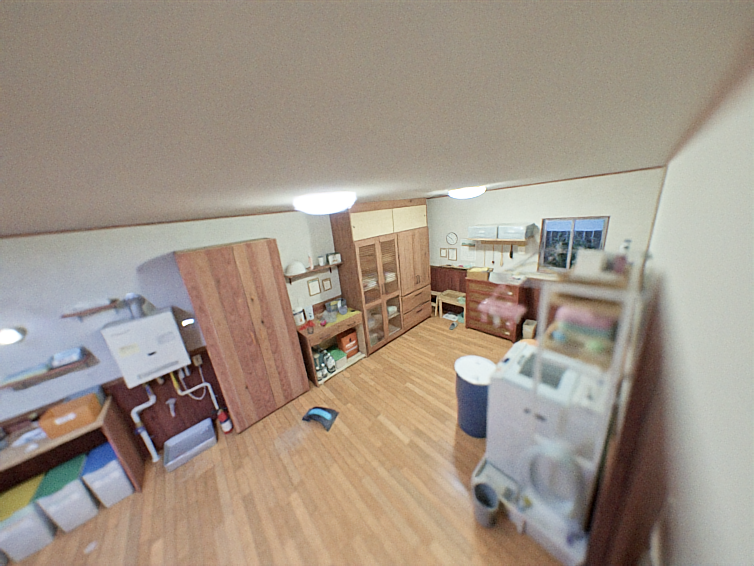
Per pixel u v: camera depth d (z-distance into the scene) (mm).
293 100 246
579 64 240
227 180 631
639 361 808
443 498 1847
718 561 159
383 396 2918
